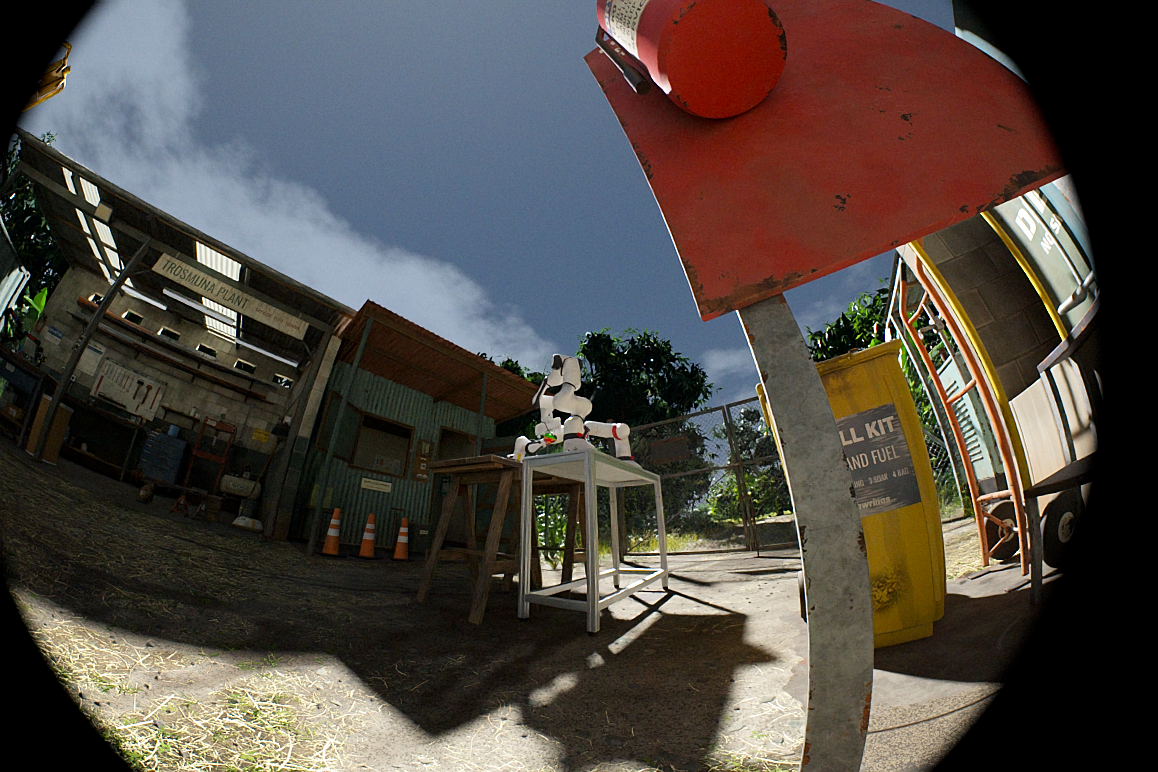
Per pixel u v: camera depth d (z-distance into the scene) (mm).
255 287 3313
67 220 1673
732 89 253
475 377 4666
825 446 157
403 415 4806
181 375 3929
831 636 109
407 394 4979
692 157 313
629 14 269
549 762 339
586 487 1354
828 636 110
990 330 652
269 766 186
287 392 5430
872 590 499
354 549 3135
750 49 208
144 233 2085
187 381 3979
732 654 702
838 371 766
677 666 698
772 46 198
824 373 786
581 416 1758
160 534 1212
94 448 2439
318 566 1859
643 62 288
